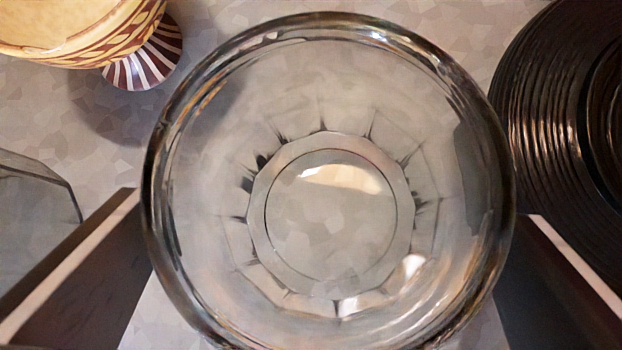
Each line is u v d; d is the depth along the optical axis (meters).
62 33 0.166
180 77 0.202
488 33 0.194
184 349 0.183
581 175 0.121
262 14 0.204
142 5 0.134
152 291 0.188
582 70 0.126
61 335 0.071
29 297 0.066
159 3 0.145
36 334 0.064
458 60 0.193
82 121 0.202
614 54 0.126
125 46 0.145
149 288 0.188
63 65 0.143
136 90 0.200
